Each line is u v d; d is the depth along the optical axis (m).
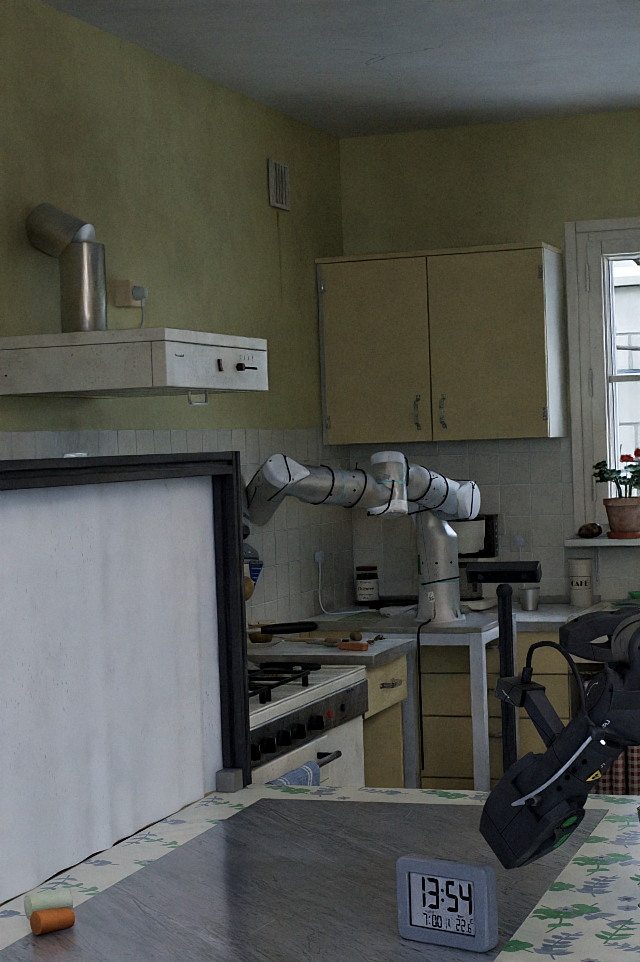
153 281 4.864
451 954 2.061
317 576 6.035
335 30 4.709
